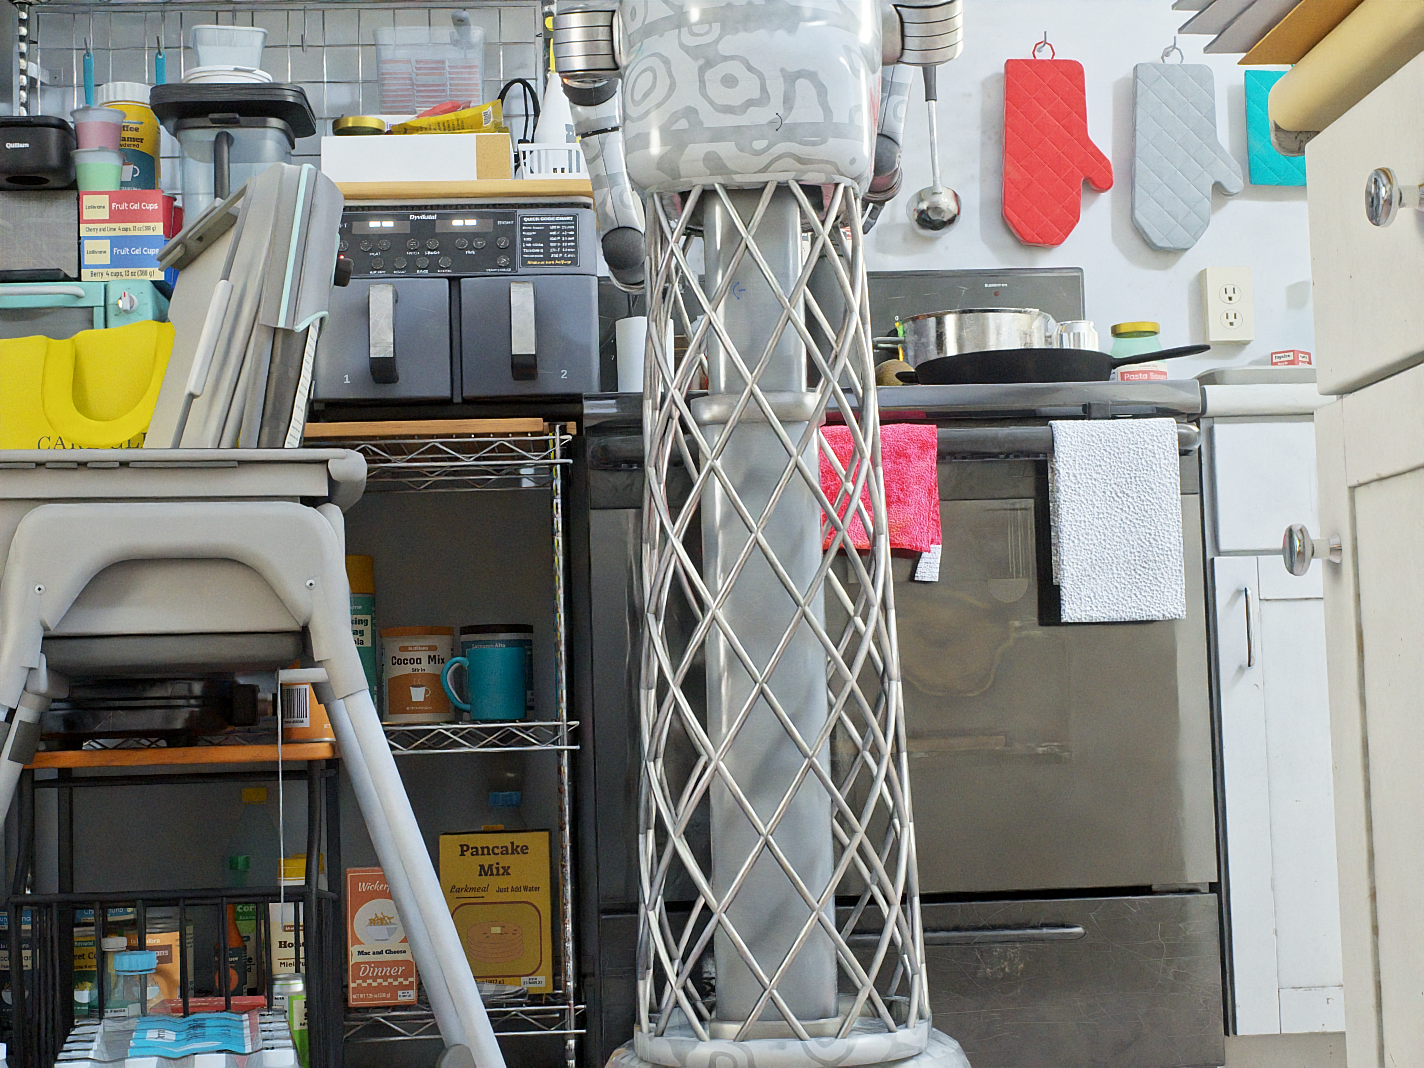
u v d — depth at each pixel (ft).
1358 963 4.538
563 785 9.933
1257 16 4.481
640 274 9.403
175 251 8.844
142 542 7.402
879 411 9.217
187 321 8.667
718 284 7.660
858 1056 7.249
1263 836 9.360
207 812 11.120
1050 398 9.263
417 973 10.315
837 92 7.445
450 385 10.081
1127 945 9.138
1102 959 9.128
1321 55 4.474
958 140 11.594
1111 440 9.058
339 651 7.486
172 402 8.415
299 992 9.126
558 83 10.834
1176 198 11.483
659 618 8.105
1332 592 4.637
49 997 9.254
